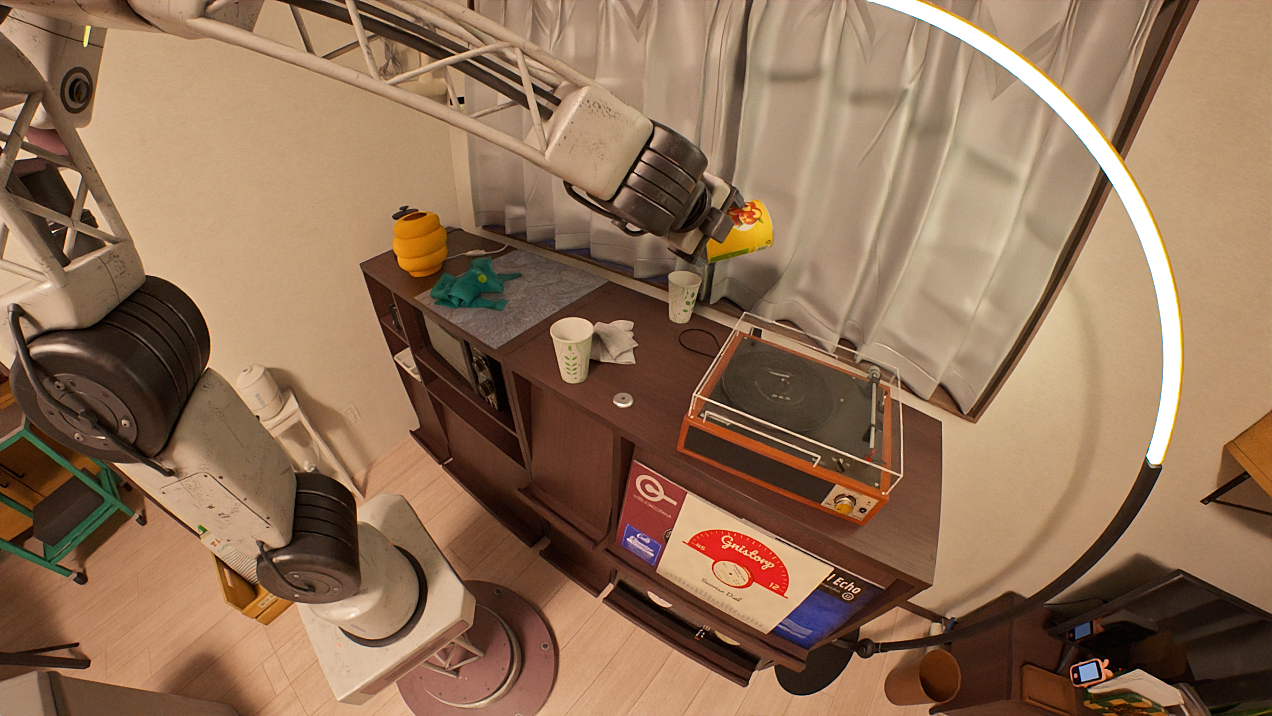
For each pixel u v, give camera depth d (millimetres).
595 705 882
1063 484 561
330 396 1246
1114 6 200
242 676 661
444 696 739
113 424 138
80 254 154
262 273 866
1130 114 248
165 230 549
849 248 696
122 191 417
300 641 836
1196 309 265
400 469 1517
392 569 492
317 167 890
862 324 806
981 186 483
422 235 993
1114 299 376
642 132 281
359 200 1074
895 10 413
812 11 498
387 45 830
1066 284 438
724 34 606
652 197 318
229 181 663
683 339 875
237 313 827
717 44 621
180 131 487
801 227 755
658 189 315
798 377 633
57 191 124
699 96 688
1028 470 621
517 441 1152
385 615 448
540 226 1202
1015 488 659
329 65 148
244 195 721
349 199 1040
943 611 970
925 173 543
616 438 691
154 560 823
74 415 110
